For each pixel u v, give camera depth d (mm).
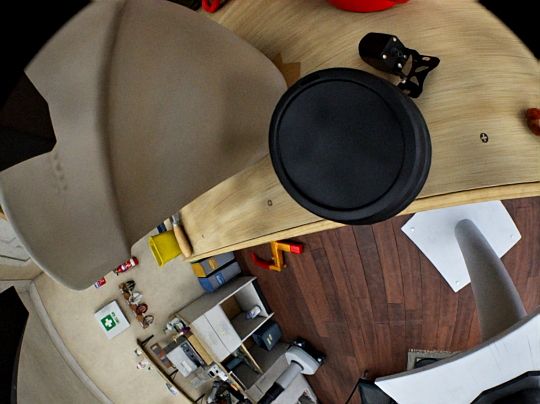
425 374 186
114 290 1392
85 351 1005
